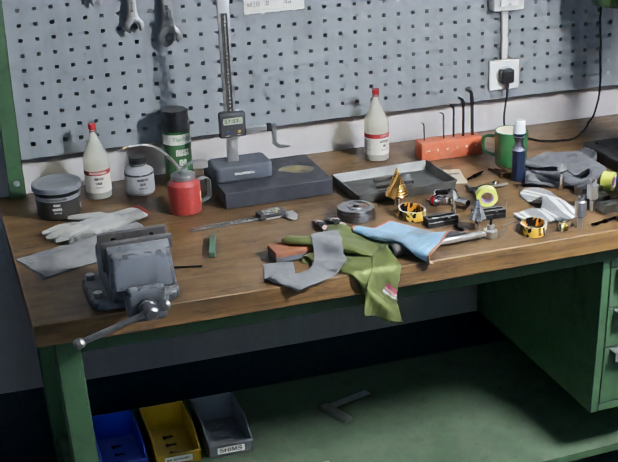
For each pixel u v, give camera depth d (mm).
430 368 3291
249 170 2753
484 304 3244
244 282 2329
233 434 3005
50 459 3191
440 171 2822
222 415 3081
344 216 2590
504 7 2973
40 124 2769
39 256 2484
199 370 3220
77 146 2819
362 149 3059
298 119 2965
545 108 3221
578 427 2964
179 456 2880
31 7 2651
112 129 2829
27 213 2730
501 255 2436
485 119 3178
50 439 3166
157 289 2115
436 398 3137
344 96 2978
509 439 2931
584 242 2488
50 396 3001
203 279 2350
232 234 2560
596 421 2985
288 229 2574
